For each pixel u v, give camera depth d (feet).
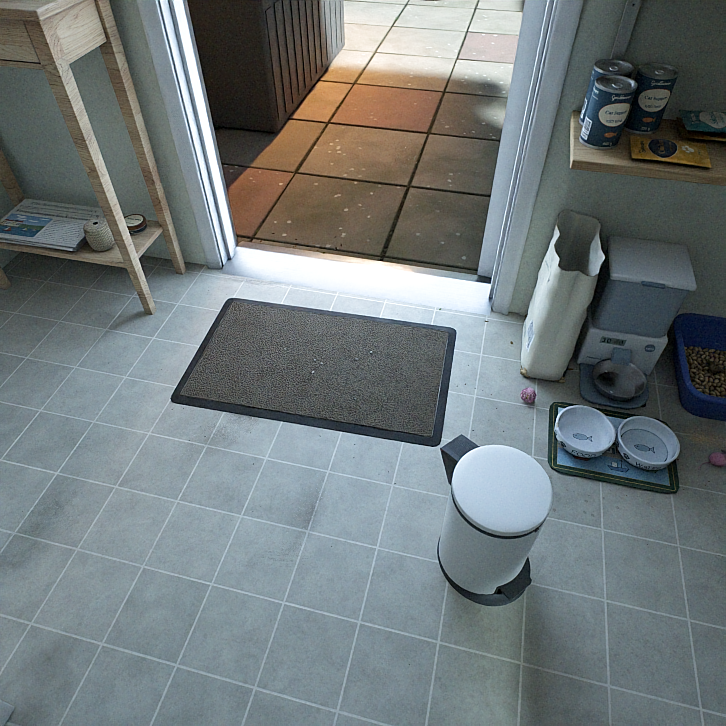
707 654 3.358
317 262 5.940
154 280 5.805
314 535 3.889
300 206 6.750
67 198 5.771
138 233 5.345
